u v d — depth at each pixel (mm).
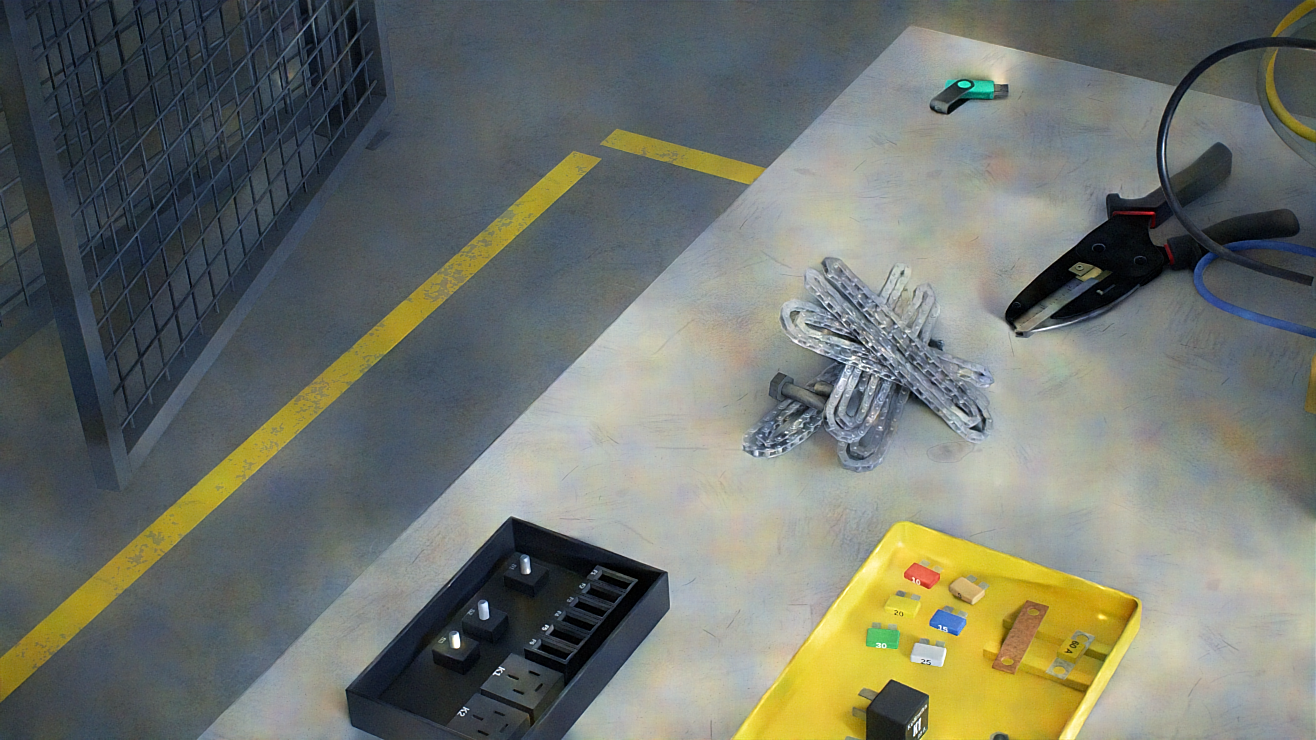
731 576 1379
